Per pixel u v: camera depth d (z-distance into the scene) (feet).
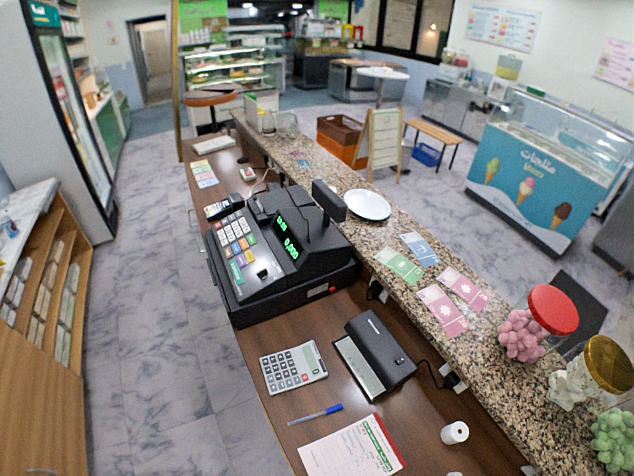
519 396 1.442
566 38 8.190
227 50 10.624
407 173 10.284
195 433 3.580
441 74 14.095
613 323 4.742
